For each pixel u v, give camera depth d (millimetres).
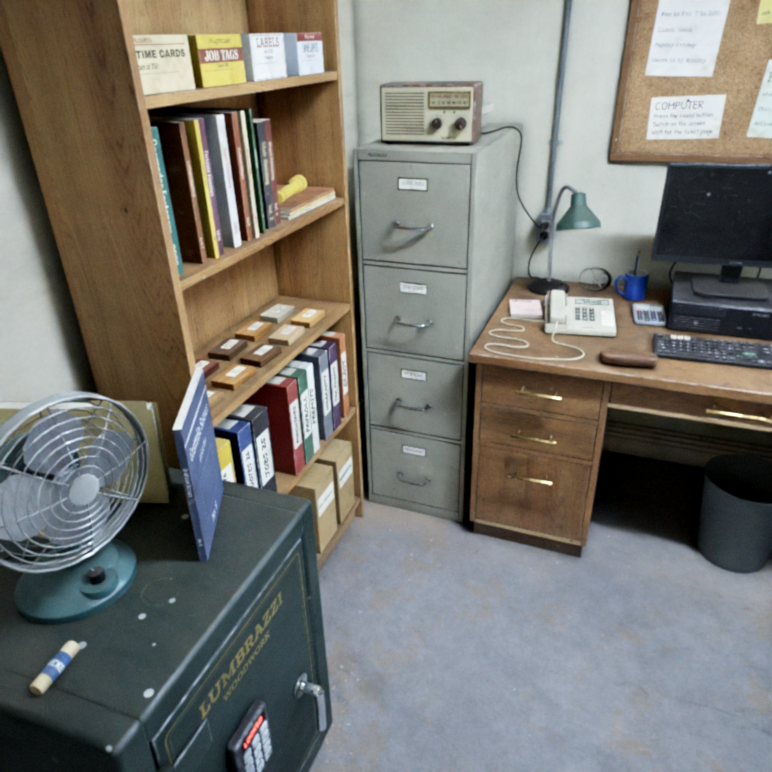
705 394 1804
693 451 2705
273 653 1256
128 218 1224
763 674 1860
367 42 2463
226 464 1544
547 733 1714
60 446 964
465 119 1898
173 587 1110
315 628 1433
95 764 894
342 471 2237
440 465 2360
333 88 1781
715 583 2159
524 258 2617
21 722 918
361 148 1944
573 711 1767
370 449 2447
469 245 1946
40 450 907
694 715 1753
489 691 1824
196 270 1341
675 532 2378
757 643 1951
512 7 2243
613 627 2009
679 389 1823
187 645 1004
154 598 1090
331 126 1831
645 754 1663
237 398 1541
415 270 2047
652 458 2785
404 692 1827
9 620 1059
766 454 2609
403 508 2520
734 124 2157
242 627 1124
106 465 1041
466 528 2419
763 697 1798
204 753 1055
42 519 929
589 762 1647
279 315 1946
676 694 1808
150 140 1145
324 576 2222
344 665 1909
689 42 2102
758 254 2060
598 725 1732
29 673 970
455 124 1895
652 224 2391
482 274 2117
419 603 2107
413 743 1698
